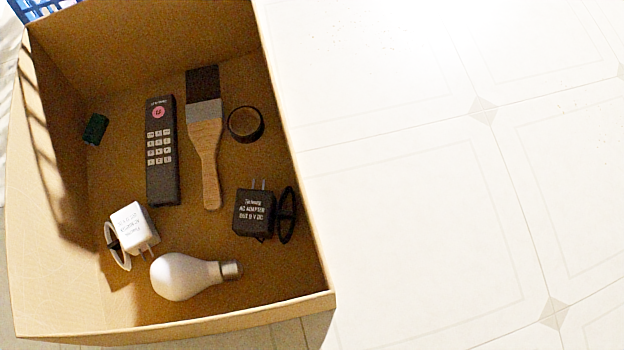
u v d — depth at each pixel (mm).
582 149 560
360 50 652
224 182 547
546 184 538
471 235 511
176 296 431
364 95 614
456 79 623
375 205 536
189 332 361
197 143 561
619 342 413
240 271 470
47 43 488
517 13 687
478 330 449
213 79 610
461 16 683
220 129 571
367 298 478
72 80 565
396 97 611
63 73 546
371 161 565
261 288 480
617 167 542
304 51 654
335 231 521
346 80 627
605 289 455
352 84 623
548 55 643
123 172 555
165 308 465
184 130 585
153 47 568
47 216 409
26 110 420
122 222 485
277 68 641
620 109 590
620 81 616
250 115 594
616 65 632
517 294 468
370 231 520
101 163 562
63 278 397
